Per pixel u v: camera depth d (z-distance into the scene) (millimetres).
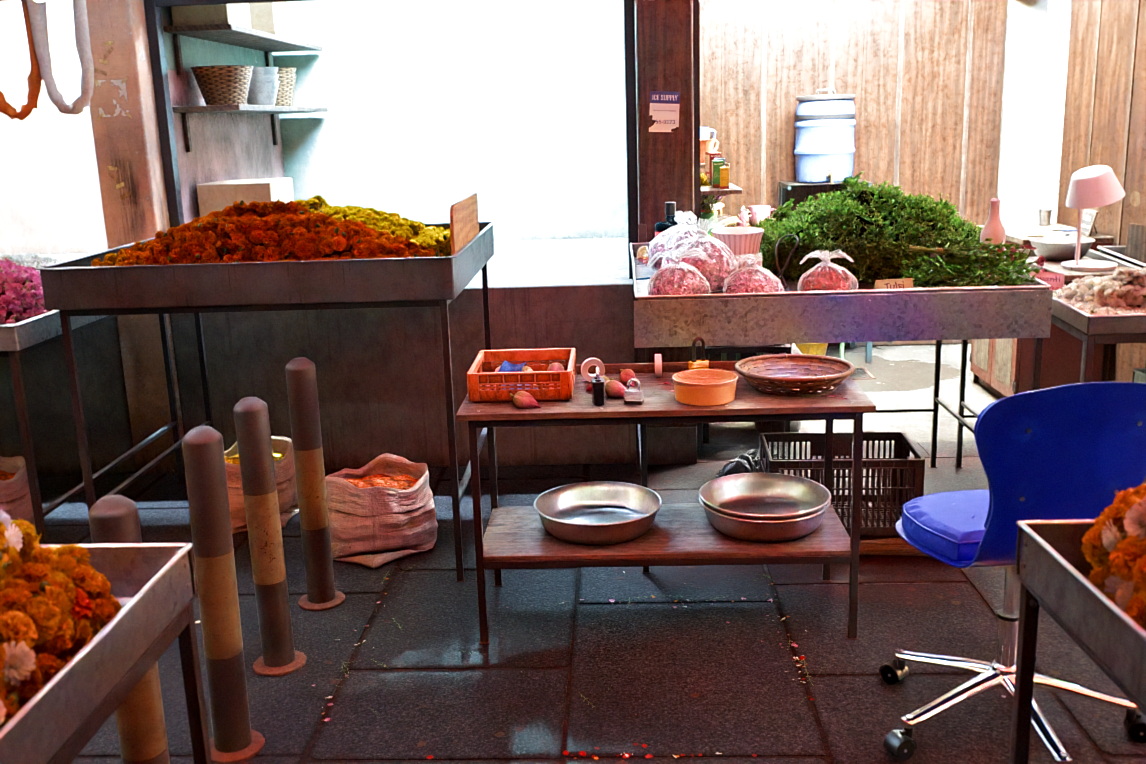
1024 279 3438
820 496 3344
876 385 6089
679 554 3144
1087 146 5521
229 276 3428
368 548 3848
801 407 3004
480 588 3187
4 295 3672
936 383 4580
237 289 3437
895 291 3427
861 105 6750
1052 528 1495
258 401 2964
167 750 2262
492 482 3540
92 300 3463
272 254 3488
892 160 6820
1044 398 2229
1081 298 3528
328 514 3501
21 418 3533
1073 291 3583
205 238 3507
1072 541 1498
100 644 1284
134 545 1552
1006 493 2329
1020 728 1542
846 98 6417
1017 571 1511
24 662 1196
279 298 3438
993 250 3612
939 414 5471
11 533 1373
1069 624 1345
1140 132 4962
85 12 4301
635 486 3474
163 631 1467
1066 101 5764
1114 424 2273
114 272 3440
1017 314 3422
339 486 3822
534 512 3511
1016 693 1539
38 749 1145
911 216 3884
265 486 2992
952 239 3786
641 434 3577
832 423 3451
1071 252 4230
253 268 3419
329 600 3520
